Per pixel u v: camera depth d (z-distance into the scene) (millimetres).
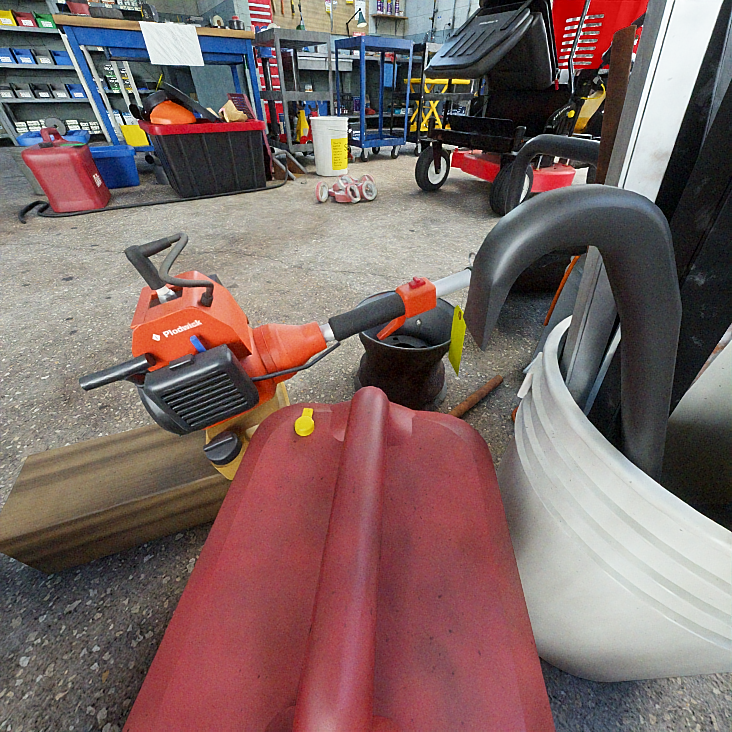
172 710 173
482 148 1806
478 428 687
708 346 171
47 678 392
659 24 141
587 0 1443
